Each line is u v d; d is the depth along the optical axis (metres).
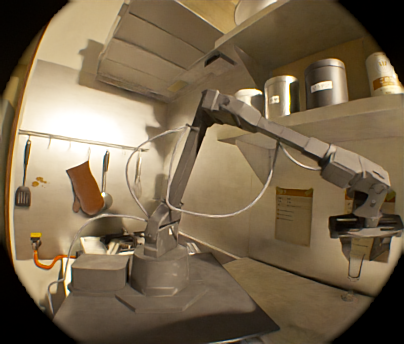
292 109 0.467
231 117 0.368
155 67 0.991
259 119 0.350
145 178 1.275
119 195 1.163
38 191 0.885
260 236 0.696
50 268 0.898
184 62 0.938
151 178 1.303
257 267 0.618
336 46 0.530
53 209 0.929
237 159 0.820
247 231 0.744
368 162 0.293
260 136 0.526
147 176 1.285
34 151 0.876
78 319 0.260
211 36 0.745
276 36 0.532
